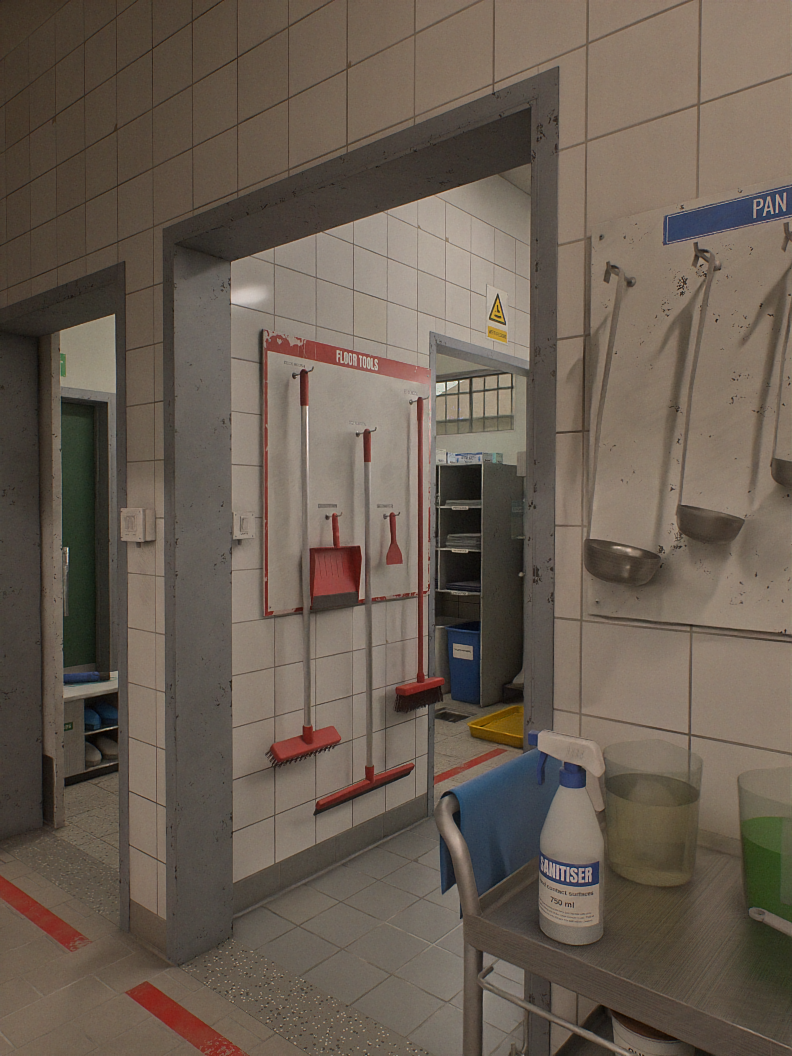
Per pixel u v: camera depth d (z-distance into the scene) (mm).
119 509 2414
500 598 5361
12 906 2597
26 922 2498
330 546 2828
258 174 1956
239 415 2507
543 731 986
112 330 5073
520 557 5561
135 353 2344
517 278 3841
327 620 2844
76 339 4883
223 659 2364
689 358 1249
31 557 3189
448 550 5487
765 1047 738
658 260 1279
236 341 2491
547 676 1443
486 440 5777
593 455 1361
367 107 1712
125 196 2362
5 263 2914
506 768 1148
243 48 1985
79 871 2851
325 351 2786
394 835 3168
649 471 1296
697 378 1242
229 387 2360
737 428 1204
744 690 1220
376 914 2555
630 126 1323
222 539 2351
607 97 1348
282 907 2597
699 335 1175
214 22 2060
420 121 1617
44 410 3195
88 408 5119
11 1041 1941
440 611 6042
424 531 3268
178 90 2172
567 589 1417
